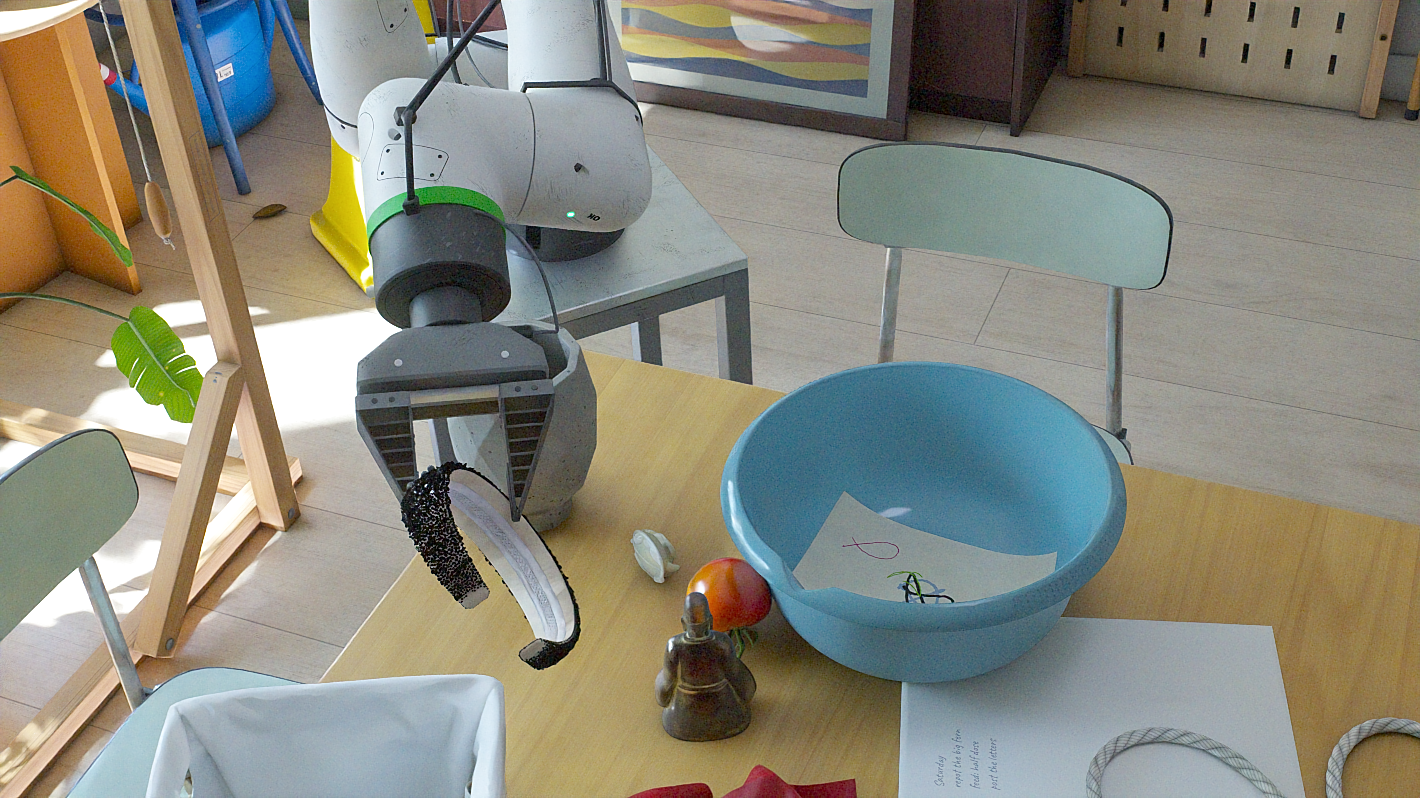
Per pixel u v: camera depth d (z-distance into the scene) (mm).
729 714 1364
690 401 1708
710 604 1411
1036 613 1344
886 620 1287
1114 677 1403
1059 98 3660
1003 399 1500
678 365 3003
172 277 3292
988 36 3440
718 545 1546
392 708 1242
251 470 2654
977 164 1967
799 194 3415
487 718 1215
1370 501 2654
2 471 2867
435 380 1259
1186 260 3176
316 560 2664
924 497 1559
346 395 2982
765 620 1472
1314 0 3448
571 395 1471
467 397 1275
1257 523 1535
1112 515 1354
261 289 3246
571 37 1434
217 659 2511
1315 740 1344
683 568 1526
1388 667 1398
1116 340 2027
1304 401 2847
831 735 1371
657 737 1378
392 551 2671
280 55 3985
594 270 2038
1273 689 1385
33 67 3012
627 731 1384
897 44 3452
